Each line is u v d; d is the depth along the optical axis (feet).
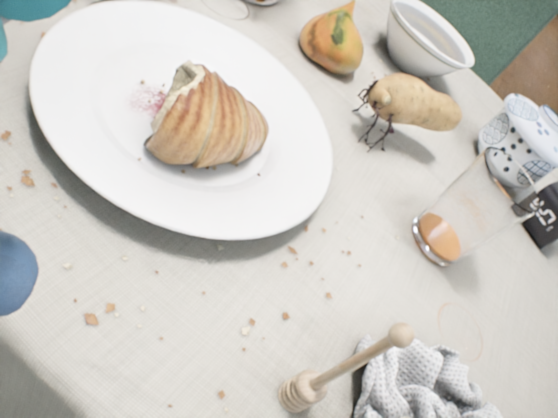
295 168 1.270
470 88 2.476
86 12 1.182
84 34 1.151
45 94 0.974
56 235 0.884
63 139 0.935
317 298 1.123
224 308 0.984
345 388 1.016
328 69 1.731
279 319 1.036
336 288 1.171
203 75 1.047
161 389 0.820
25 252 0.290
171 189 1.035
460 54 2.149
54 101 0.982
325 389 0.890
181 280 0.971
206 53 1.390
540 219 1.802
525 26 3.735
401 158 1.673
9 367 0.813
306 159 1.306
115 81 1.158
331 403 0.977
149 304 0.905
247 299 1.025
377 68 2.005
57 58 1.055
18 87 1.027
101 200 0.980
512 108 1.824
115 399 0.769
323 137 1.380
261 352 0.968
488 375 1.267
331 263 1.210
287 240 1.180
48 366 0.748
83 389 0.754
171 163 1.069
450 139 1.972
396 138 1.737
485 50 3.958
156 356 0.852
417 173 1.671
